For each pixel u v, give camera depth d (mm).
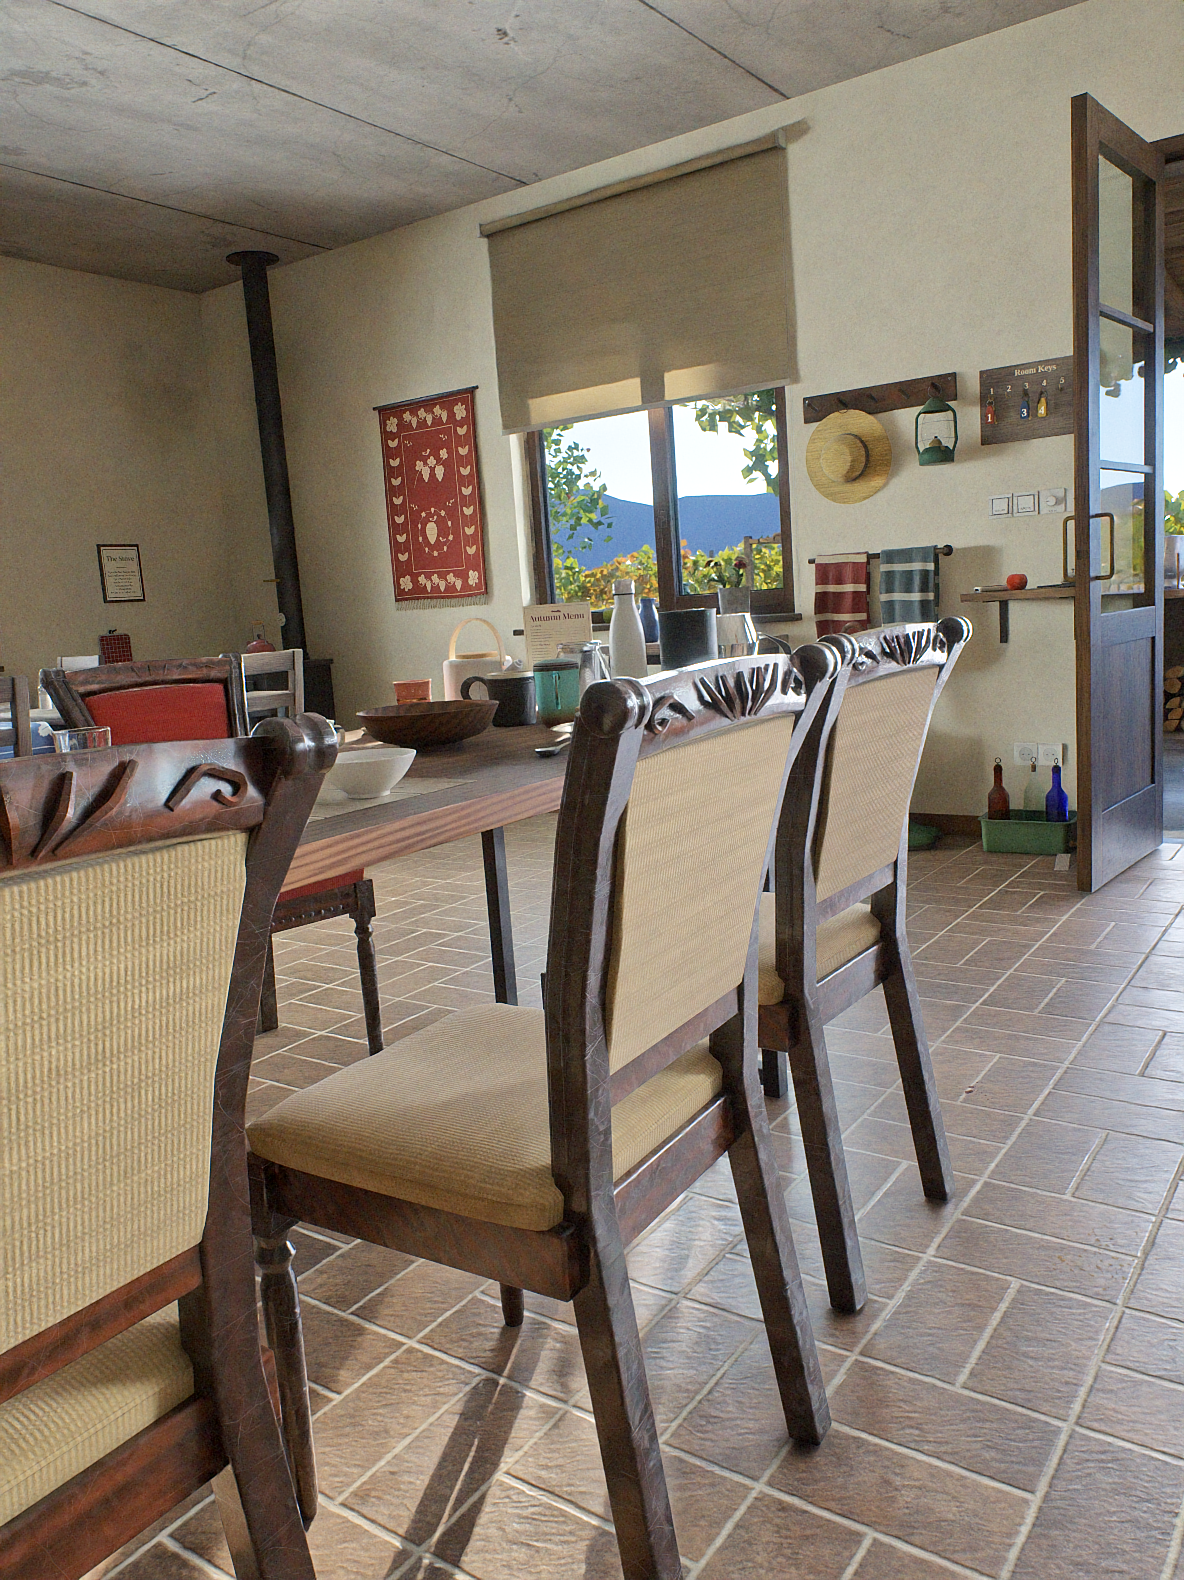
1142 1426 1387
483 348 5522
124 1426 834
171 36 3700
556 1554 1261
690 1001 1212
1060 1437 1379
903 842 1863
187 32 3682
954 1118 2206
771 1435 1415
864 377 4521
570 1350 1603
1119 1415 1407
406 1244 1176
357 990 3214
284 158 4737
